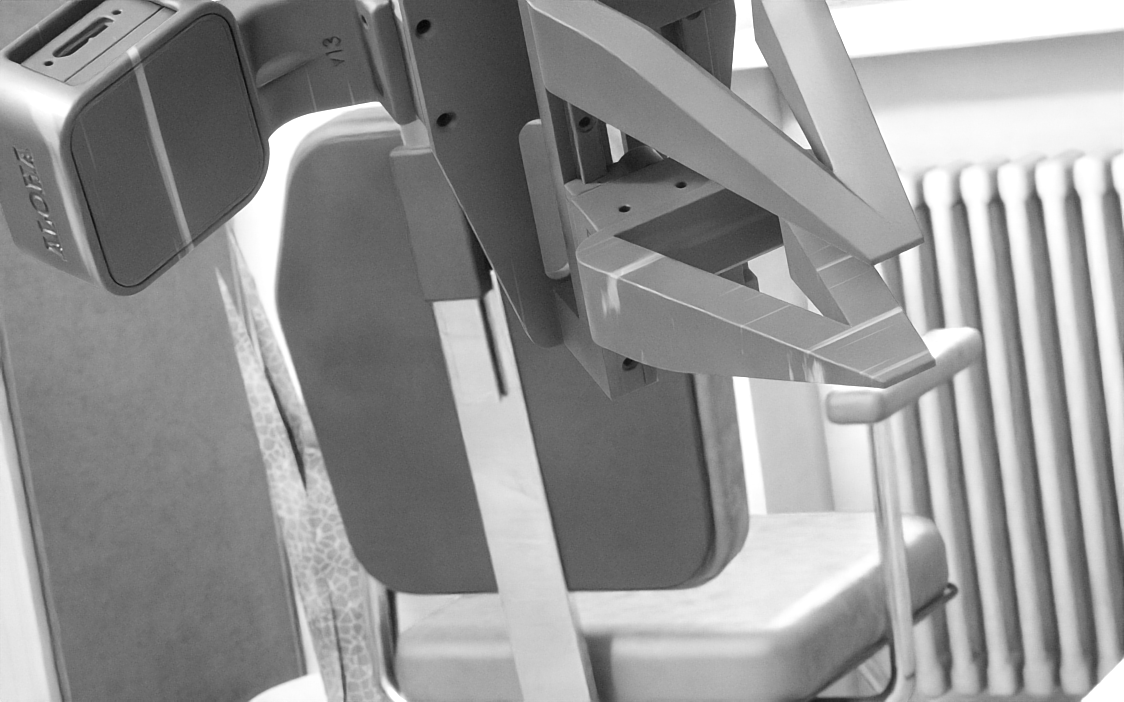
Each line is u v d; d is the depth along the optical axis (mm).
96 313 3785
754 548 3168
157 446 3880
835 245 528
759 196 535
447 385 2856
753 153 531
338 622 3762
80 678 3719
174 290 3929
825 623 2938
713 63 609
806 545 3149
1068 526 3751
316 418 2930
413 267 2827
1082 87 3735
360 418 2909
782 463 3860
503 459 2851
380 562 2956
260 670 4052
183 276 3948
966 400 3729
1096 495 3687
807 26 544
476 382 2820
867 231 525
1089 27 3492
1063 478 3741
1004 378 3703
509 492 2861
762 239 608
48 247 602
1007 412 3710
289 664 4111
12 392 3644
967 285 3744
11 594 3681
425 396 2870
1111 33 3705
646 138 549
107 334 3802
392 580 2958
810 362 552
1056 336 3752
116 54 589
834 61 540
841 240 525
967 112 3804
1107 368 3642
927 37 3577
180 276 3942
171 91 594
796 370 557
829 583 2998
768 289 3851
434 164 2747
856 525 3202
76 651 3715
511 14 605
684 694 2909
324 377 2910
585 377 2791
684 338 577
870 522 3206
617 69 542
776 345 557
